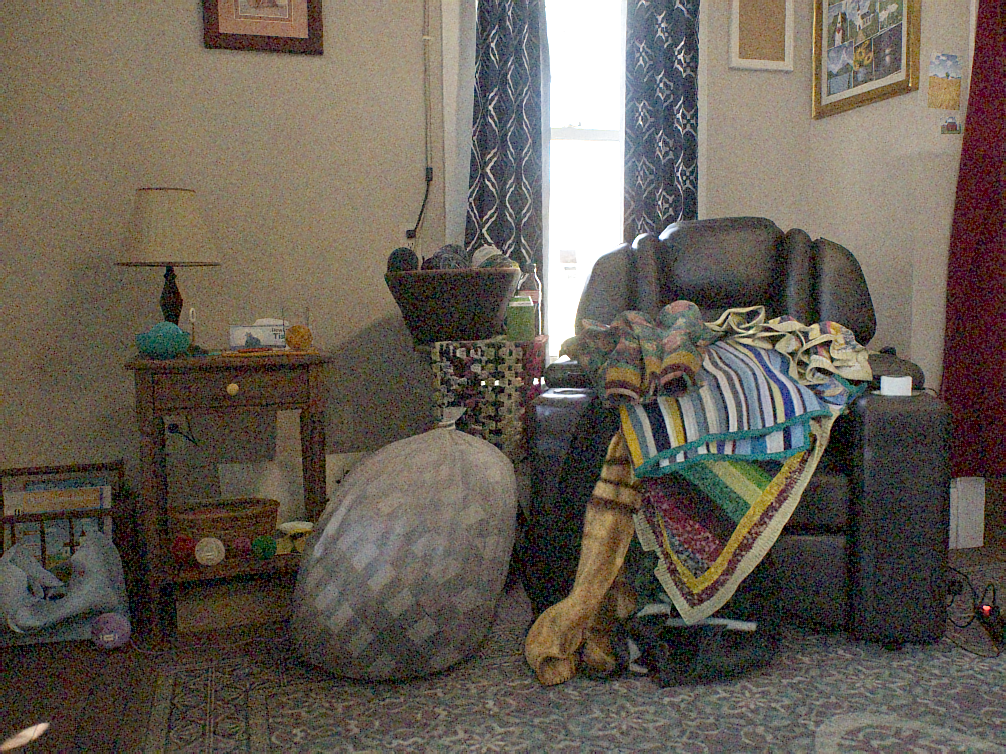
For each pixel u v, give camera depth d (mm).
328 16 2842
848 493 2105
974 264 2915
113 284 2728
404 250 2538
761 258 2684
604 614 2211
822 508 2109
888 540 2080
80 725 1861
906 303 2931
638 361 2172
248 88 2791
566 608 2097
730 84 3261
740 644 2097
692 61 3152
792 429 2105
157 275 2761
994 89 2804
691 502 2050
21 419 2686
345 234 2913
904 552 2075
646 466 2066
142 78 2703
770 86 3308
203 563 2344
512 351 2449
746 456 2099
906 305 2931
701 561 2050
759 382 2162
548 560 2224
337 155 2885
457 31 2942
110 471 2769
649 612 2126
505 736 1776
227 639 2314
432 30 2939
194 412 2267
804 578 2125
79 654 2230
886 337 3026
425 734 1789
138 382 2219
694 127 3171
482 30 2943
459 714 1871
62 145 2656
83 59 2653
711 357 2258
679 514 2052
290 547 2497
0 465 2680
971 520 3015
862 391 2166
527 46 2894
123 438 2772
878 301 3057
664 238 2791
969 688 1958
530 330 2515
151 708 1919
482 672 2076
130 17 2680
